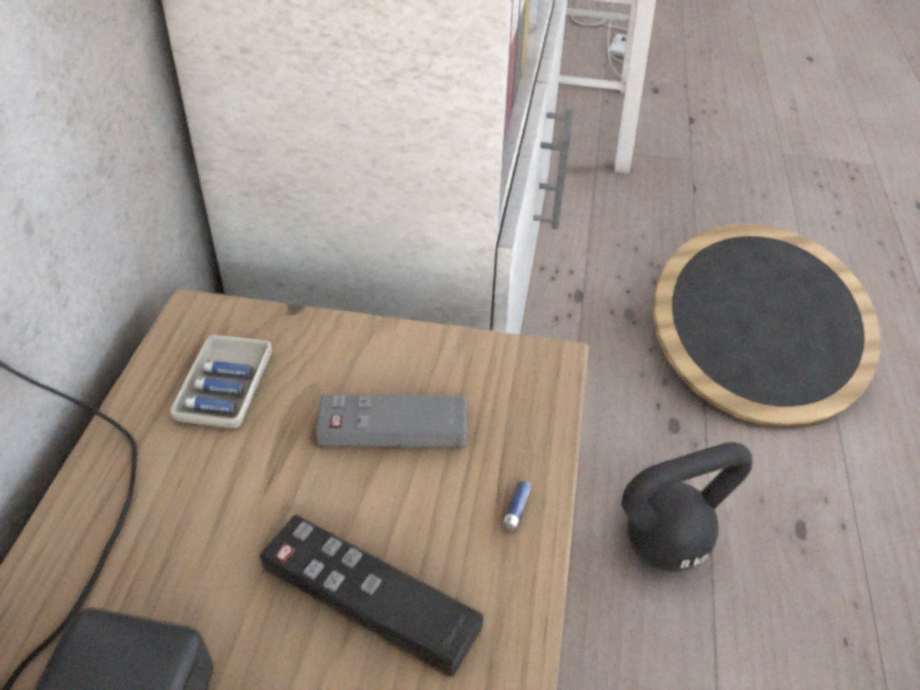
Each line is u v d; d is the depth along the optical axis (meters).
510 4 0.729
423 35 0.759
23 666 0.555
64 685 0.488
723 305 1.454
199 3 0.773
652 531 1.115
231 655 0.570
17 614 0.585
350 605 0.580
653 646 1.088
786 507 1.252
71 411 0.751
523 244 1.111
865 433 1.362
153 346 0.785
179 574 0.614
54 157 0.674
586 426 1.359
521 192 0.990
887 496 1.270
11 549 0.624
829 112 2.153
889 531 1.224
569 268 1.652
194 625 0.585
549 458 0.702
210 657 0.540
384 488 0.675
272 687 0.555
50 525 0.640
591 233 1.738
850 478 1.294
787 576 1.167
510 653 0.577
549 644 0.582
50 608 0.590
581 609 1.124
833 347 1.423
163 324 0.807
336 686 0.557
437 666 0.564
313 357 0.780
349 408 0.711
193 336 0.796
